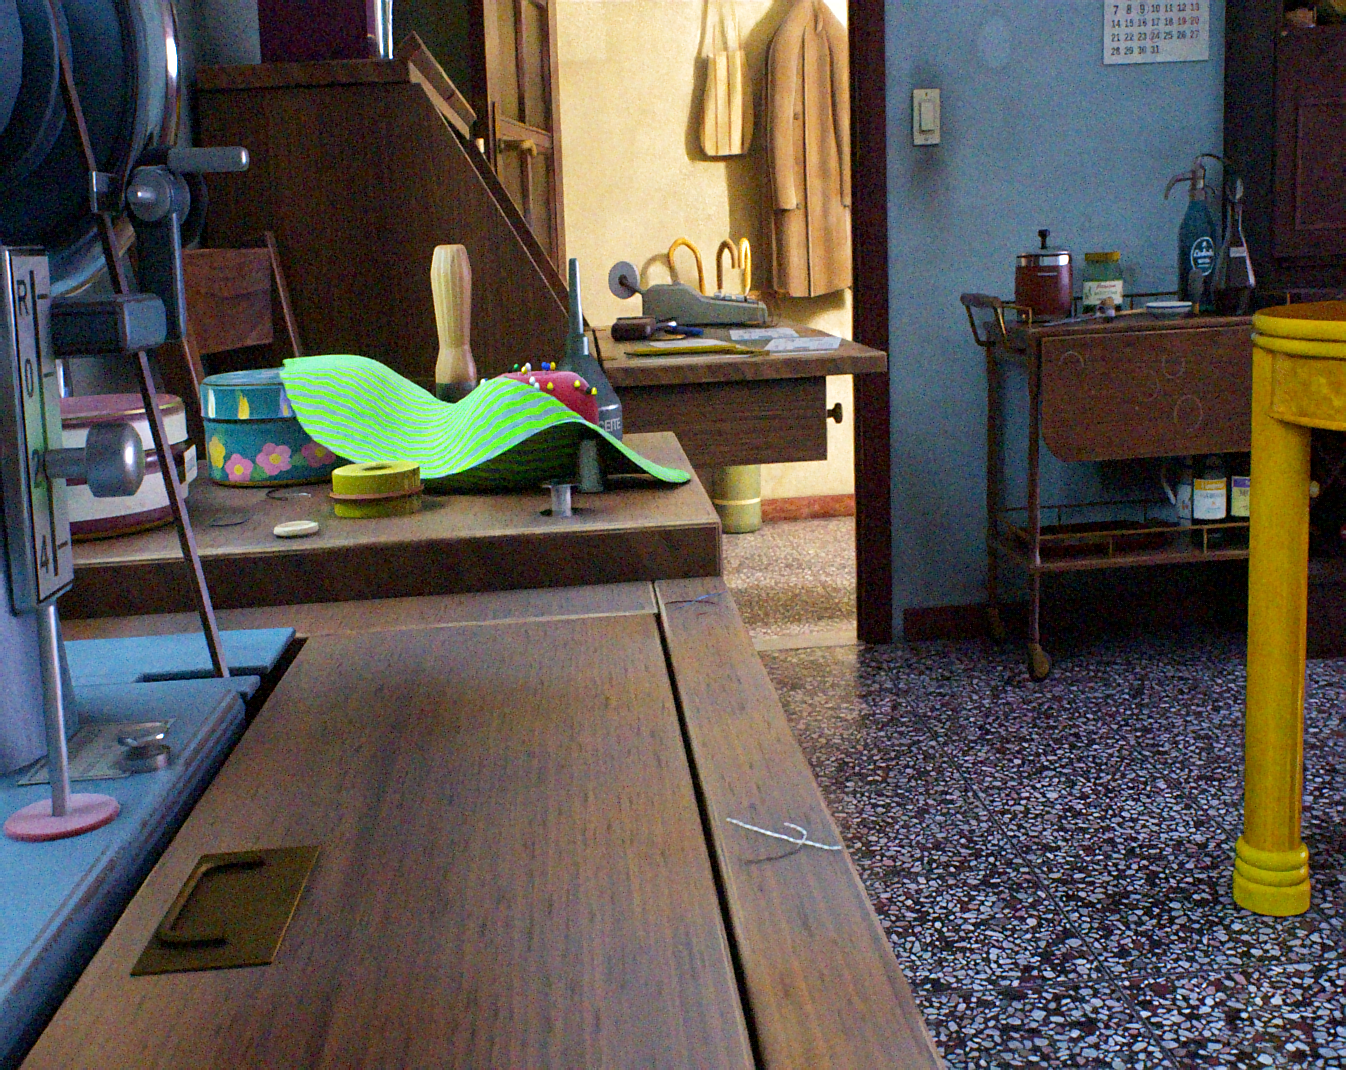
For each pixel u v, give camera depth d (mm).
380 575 628
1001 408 3928
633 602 598
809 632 4123
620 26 5493
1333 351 2039
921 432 3920
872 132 3797
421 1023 279
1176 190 3891
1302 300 3475
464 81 3716
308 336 1719
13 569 412
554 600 609
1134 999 2099
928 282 3871
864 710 3427
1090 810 2779
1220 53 3855
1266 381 2244
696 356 1843
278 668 575
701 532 637
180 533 501
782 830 361
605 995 286
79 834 361
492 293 1730
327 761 428
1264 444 2257
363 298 1719
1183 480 3788
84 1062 272
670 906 323
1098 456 3468
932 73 3804
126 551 629
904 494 3937
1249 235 3750
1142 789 2868
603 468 720
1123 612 4014
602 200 5567
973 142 3834
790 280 5491
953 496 3948
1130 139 3865
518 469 724
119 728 441
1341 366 2056
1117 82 3844
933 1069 255
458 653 536
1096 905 2393
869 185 3814
